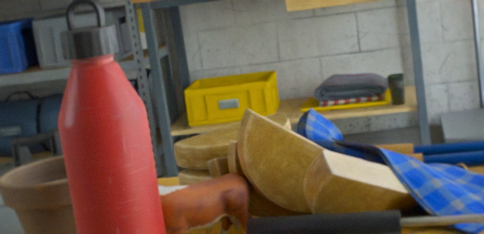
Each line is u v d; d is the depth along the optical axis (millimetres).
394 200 876
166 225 850
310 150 885
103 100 732
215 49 4657
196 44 4667
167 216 848
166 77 4730
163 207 849
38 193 837
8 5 4786
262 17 4583
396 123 4587
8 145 4458
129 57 4323
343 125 4633
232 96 4208
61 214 850
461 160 1028
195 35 4658
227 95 4210
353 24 4517
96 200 741
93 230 749
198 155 978
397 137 4421
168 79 4708
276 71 4630
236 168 905
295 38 4579
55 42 4293
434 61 4492
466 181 934
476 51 4385
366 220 827
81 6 4723
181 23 4611
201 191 864
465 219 814
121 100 739
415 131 4488
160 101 4153
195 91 4216
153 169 766
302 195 891
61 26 4271
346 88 4177
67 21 746
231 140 917
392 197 870
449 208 868
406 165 892
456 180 931
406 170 886
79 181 744
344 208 856
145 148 754
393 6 4468
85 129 730
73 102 737
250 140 871
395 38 4499
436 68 4497
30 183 925
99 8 741
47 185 835
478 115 4278
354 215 834
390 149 1090
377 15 4489
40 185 836
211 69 4682
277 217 853
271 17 4576
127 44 4393
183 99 4740
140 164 748
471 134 3963
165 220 849
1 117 4463
